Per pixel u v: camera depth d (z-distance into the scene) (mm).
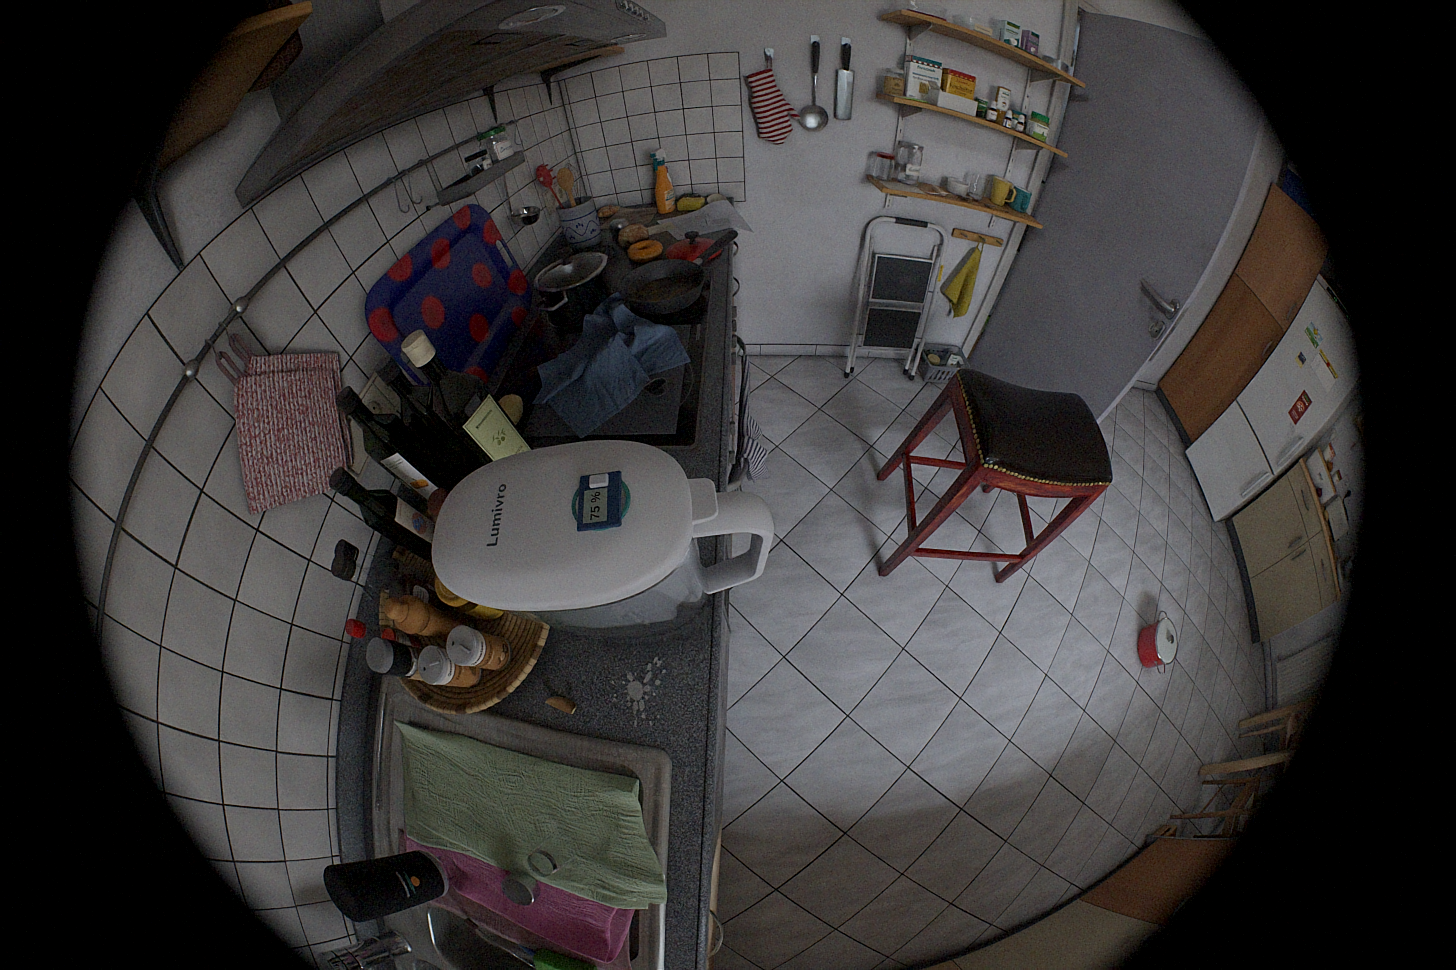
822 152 1047
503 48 230
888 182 1025
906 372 1774
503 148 542
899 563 1151
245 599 192
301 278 272
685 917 214
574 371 664
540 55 347
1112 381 805
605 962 147
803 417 1686
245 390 204
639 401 629
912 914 506
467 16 100
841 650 1127
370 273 405
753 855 750
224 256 130
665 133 1013
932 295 1433
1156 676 732
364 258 383
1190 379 1224
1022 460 692
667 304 741
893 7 515
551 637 426
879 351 1713
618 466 232
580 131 980
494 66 306
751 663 1131
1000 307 1436
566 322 783
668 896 233
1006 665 993
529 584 194
